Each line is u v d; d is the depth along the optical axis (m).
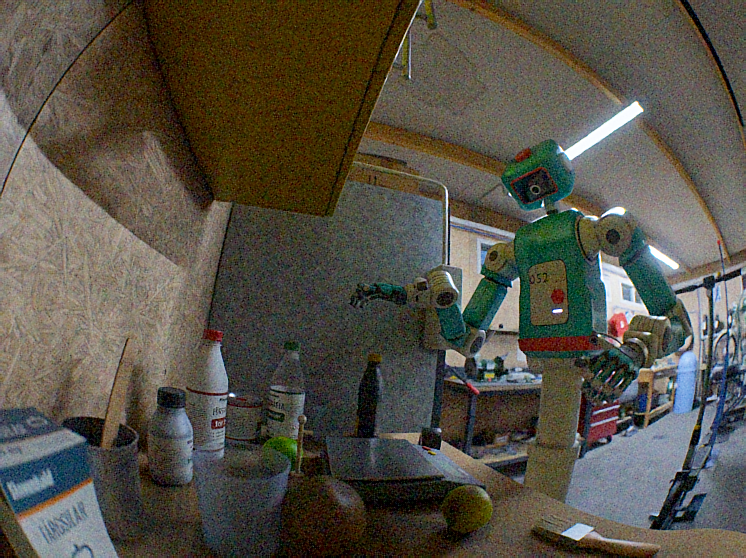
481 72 1.460
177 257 0.482
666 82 0.854
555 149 0.527
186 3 0.171
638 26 0.609
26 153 0.100
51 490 0.051
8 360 0.099
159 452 0.260
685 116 0.982
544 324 0.524
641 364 0.246
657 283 0.362
